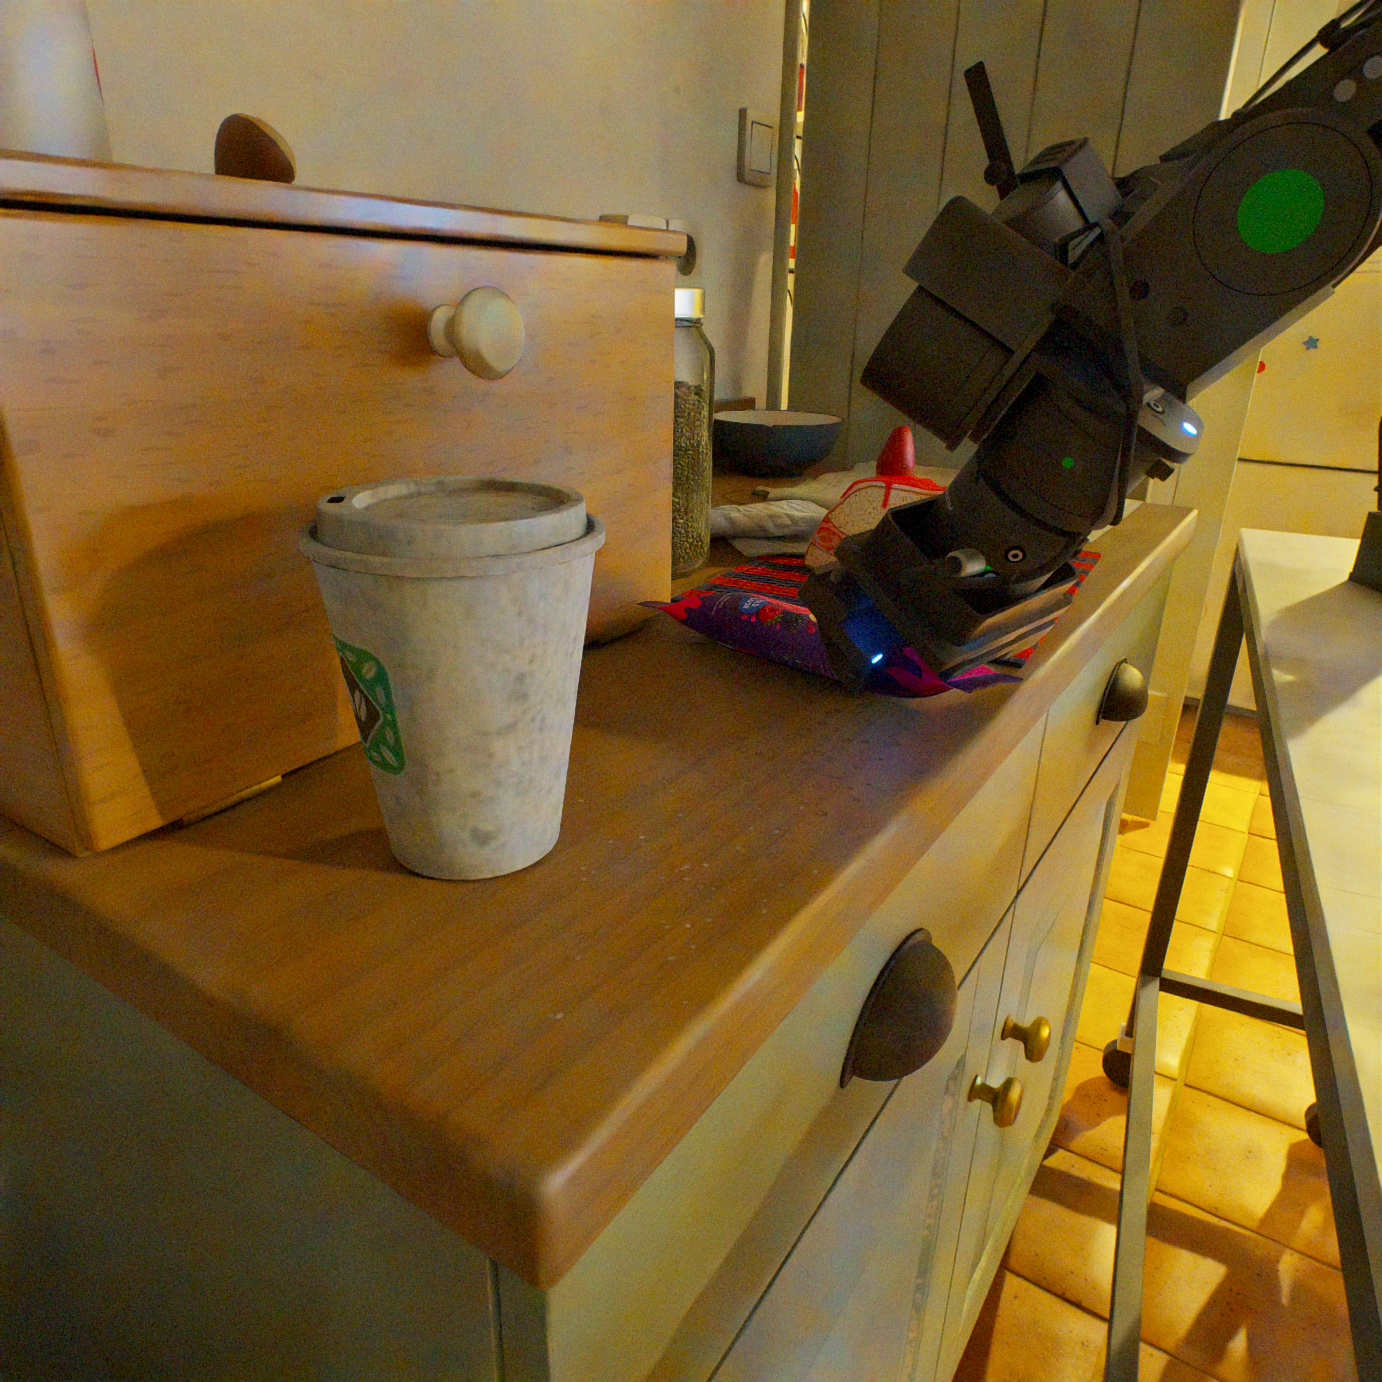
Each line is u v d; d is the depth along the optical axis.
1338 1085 0.345
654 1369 0.314
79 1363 0.532
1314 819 0.498
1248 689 2.690
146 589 0.315
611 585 0.531
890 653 0.435
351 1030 0.257
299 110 0.672
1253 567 0.984
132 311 0.294
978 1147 0.761
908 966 0.439
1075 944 1.001
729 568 0.705
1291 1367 1.064
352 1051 0.250
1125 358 0.324
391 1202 0.273
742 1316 0.375
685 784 0.391
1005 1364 1.061
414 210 0.366
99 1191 0.420
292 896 0.313
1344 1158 0.328
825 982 0.370
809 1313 0.456
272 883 0.320
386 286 0.368
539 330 0.442
